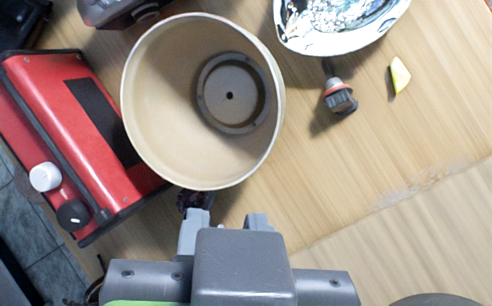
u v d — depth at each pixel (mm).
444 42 433
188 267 170
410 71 448
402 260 481
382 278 492
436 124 452
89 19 462
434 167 462
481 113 438
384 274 491
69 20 548
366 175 485
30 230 1876
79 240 471
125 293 153
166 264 170
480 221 449
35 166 464
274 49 483
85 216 449
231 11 487
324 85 476
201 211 221
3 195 1875
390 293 494
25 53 464
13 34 539
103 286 155
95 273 628
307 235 521
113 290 154
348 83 468
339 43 431
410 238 473
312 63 475
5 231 1919
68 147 448
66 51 522
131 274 162
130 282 158
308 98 484
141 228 587
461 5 422
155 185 517
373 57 455
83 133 467
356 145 481
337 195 500
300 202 514
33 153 461
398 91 445
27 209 1854
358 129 476
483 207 445
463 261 462
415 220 467
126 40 532
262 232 159
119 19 479
